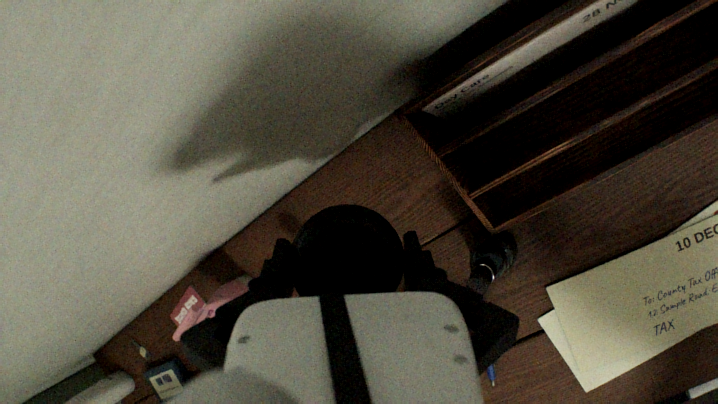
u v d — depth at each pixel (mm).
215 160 276
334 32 204
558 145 321
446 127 404
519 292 452
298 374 155
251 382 79
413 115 339
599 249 404
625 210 384
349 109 354
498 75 321
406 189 476
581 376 440
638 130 351
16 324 307
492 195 428
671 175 356
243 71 188
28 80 105
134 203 253
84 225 230
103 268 336
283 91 238
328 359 153
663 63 325
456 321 181
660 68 328
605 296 407
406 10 225
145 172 222
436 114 352
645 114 345
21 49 93
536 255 434
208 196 343
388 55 281
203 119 209
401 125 459
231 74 184
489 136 414
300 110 286
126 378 809
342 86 289
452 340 170
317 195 525
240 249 599
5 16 82
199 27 138
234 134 254
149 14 115
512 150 408
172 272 568
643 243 383
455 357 163
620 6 272
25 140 128
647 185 368
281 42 183
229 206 422
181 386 720
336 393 135
